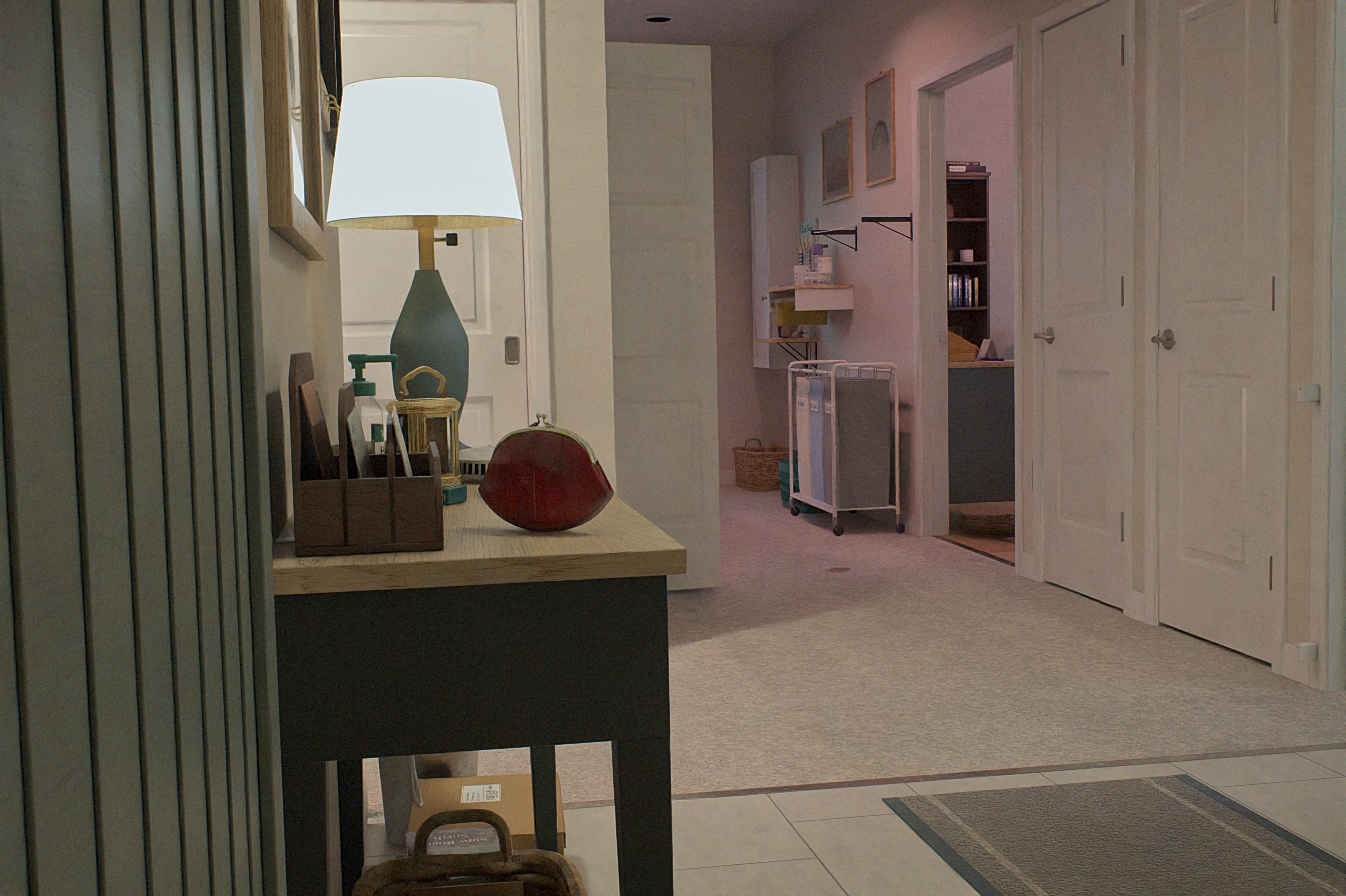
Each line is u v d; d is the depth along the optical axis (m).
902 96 6.962
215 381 0.822
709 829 2.912
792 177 8.790
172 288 0.678
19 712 0.389
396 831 2.850
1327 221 3.798
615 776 1.252
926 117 6.757
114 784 0.509
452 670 1.198
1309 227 3.891
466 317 4.365
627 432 5.418
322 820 1.188
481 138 1.995
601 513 1.455
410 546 1.222
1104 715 3.690
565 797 3.133
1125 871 2.627
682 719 3.741
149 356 0.610
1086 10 5.093
